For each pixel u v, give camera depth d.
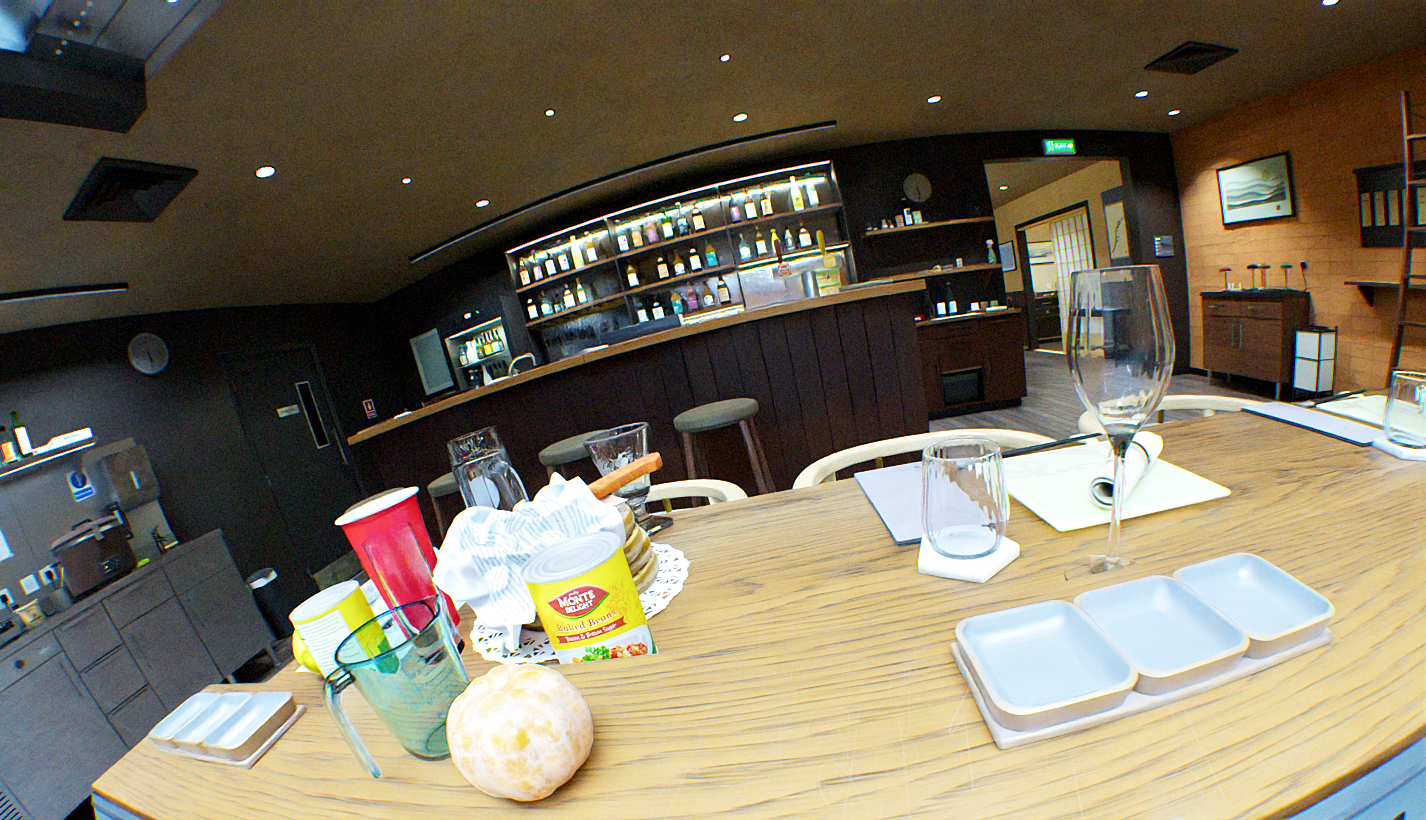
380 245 2.943
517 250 3.837
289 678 0.479
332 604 0.374
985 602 0.268
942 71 2.156
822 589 0.418
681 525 0.653
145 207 1.158
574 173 2.939
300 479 3.284
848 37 1.778
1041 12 1.447
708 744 0.223
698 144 2.947
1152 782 0.133
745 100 2.385
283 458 3.132
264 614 2.663
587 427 2.364
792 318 2.083
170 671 1.657
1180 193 3.044
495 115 1.889
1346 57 0.916
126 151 0.839
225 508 2.574
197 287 2.080
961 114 2.831
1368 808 0.084
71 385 1.503
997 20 1.569
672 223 3.804
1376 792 0.084
